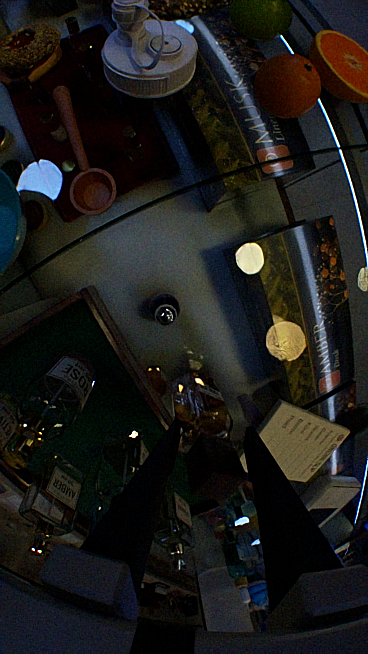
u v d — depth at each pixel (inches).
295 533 2.21
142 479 3.13
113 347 6.18
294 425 9.11
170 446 4.26
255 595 15.00
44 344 6.42
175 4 2.37
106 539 2.03
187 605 53.89
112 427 7.91
